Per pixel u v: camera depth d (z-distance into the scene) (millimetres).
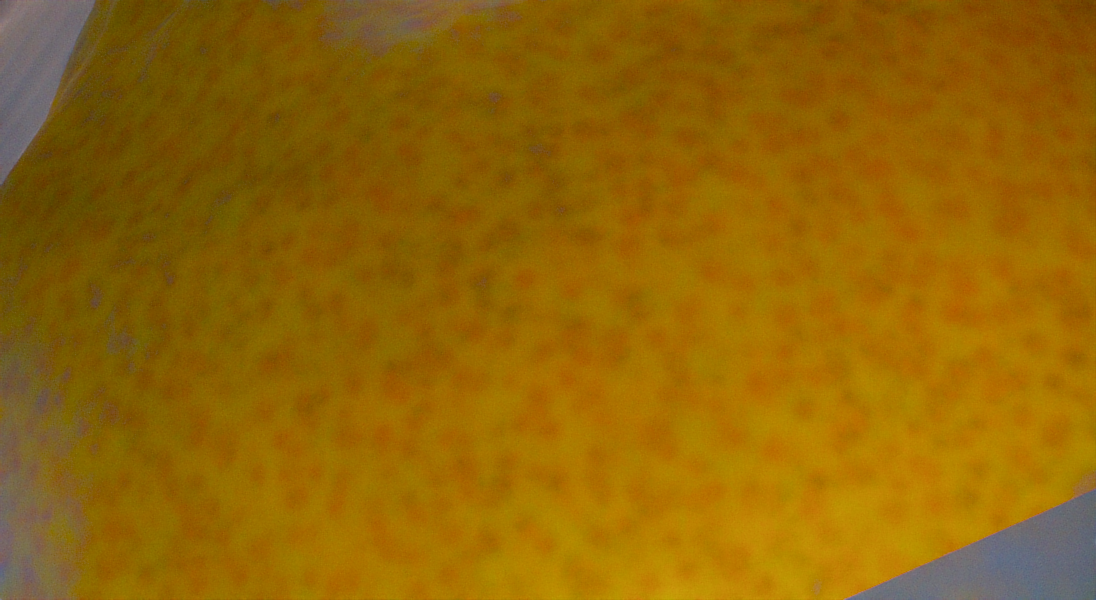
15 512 103
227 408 98
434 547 93
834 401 92
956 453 92
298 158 100
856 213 95
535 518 92
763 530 91
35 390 104
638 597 91
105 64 115
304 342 97
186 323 100
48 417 103
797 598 91
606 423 92
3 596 103
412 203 97
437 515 93
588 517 92
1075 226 96
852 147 96
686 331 93
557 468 92
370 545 94
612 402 93
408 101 100
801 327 93
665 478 92
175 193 104
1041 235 95
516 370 93
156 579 98
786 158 96
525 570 92
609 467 92
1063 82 99
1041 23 101
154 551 98
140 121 108
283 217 99
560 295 94
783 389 92
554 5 101
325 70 103
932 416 92
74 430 102
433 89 99
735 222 95
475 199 96
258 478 96
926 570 62
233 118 104
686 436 92
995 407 93
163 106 108
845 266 94
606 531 91
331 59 103
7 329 107
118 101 110
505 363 94
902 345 93
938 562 62
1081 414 93
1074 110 98
